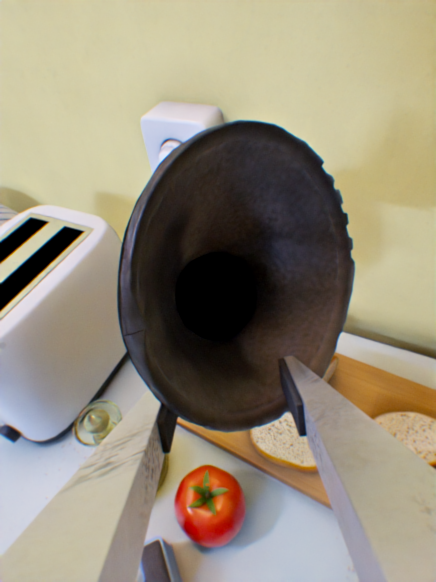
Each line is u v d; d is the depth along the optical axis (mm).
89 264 419
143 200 89
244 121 103
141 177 521
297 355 140
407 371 477
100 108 469
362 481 64
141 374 94
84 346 440
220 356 140
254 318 158
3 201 734
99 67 429
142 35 381
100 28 395
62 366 416
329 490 77
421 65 298
